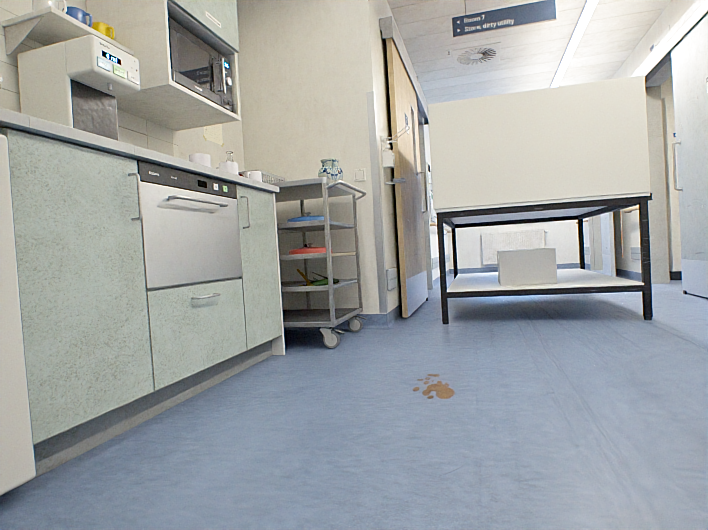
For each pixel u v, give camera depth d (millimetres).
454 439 1201
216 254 1820
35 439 1050
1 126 1025
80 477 1100
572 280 3167
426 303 4260
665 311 2978
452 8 3826
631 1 3846
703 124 3302
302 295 3177
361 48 2981
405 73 3900
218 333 1810
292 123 3140
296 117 3130
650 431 1165
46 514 937
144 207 1439
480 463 1058
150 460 1179
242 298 2005
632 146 2666
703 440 1091
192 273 1663
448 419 1345
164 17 1844
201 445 1260
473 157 2913
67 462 1191
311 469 1081
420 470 1043
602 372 1713
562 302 3741
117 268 1322
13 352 987
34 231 1077
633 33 4465
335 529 836
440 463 1071
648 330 2416
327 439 1253
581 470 992
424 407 1461
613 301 3608
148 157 1435
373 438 1241
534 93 2798
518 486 945
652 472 961
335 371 1982
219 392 1765
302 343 2668
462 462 1069
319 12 3049
